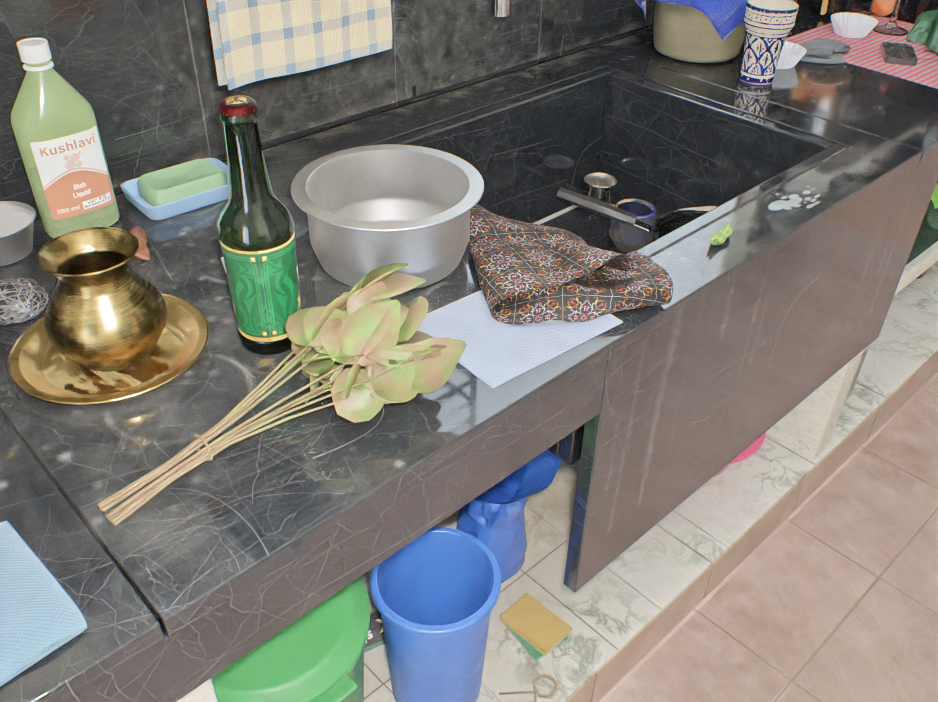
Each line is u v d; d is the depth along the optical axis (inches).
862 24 64.05
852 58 59.20
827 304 47.65
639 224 51.75
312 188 35.58
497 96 52.10
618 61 57.81
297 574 25.05
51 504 24.98
